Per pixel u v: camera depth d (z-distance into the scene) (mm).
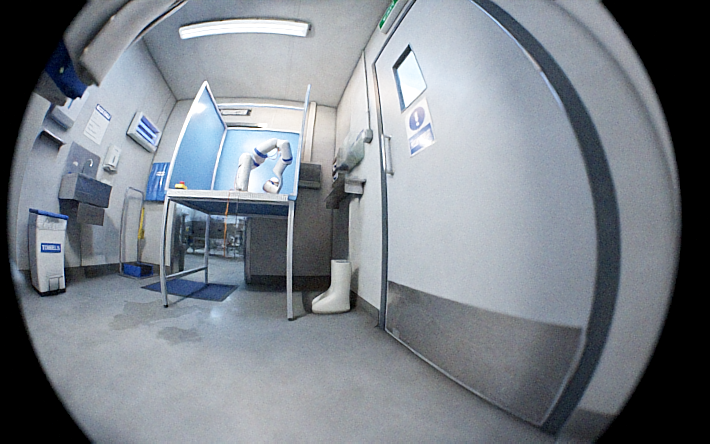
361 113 1437
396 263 871
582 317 116
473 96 422
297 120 2224
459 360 412
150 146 1291
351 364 591
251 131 1798
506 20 178
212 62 1259
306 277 2018
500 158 370
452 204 557
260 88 1898
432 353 535
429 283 633
